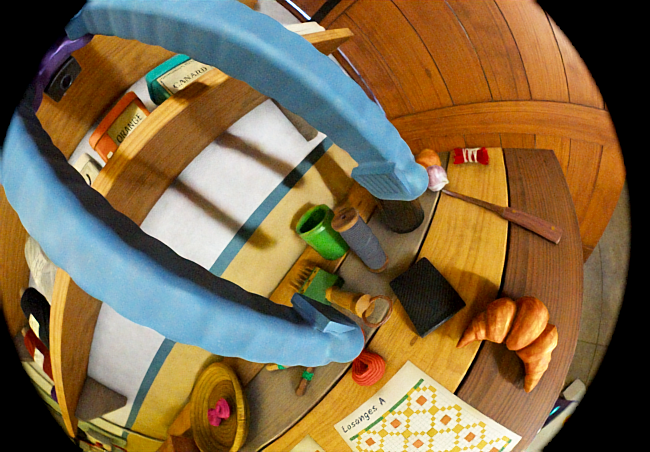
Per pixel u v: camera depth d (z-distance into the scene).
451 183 0.301
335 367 0.226
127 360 0.234
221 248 0.395
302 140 0.475
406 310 0.212
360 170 0.120
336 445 0.121
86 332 0.127
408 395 0.135
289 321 0.080
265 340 0.067
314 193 0.520
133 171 0.129
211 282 0.065
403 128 0.605
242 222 0.417
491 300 0.141
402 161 0.106
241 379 0.304
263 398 0.241
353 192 0.539
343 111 0.075
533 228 0.121
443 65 0.287
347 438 0.124
